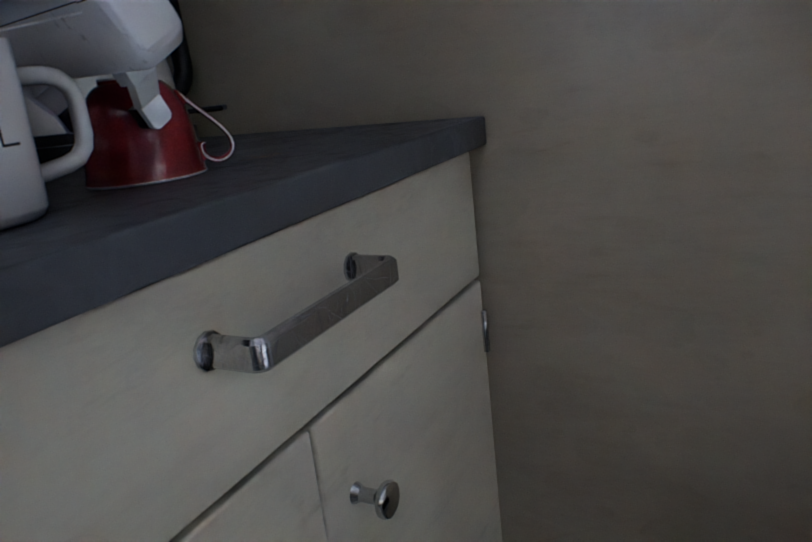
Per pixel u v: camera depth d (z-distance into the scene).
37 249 0.295
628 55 0.641
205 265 0.390
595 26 0.646
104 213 0.370
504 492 0.853
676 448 0.735
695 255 0.667
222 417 0.406
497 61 0.697
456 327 0.715
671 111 0.638
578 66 0.663
